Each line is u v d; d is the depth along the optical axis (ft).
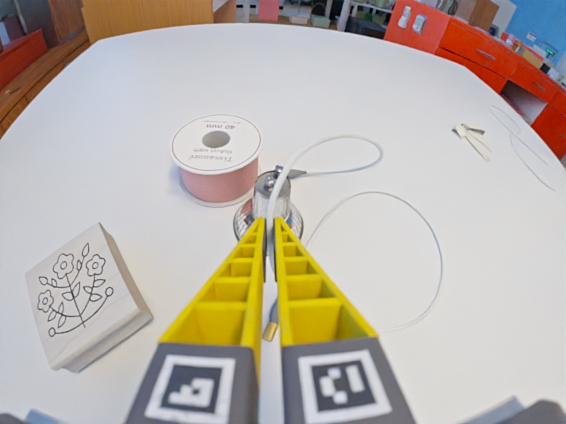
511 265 0.663
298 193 0.728
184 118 0.889
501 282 0.620
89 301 0.383
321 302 0.198
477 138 1.127
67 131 0.808
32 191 0.618
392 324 0.532
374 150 0.896
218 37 1.529
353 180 0.787
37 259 0.496
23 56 2.315
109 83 1.055
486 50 3.345
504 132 1.315
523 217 0.820
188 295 0.524
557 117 4.406
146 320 0.445
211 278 0.235
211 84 1.065
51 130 0.809
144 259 0.557
